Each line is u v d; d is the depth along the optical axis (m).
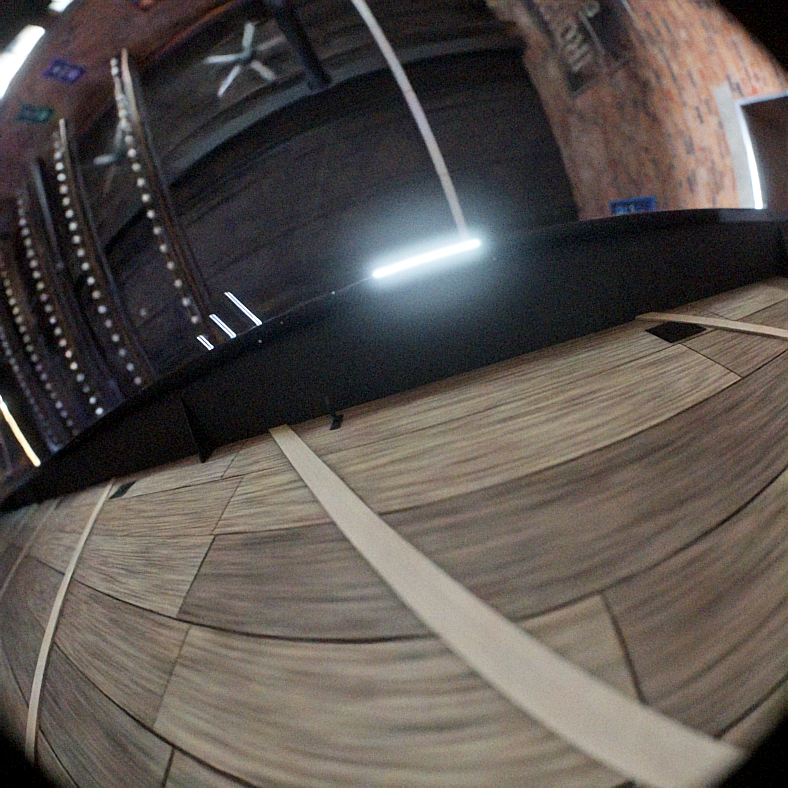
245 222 4.264
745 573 0.087
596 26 0.997
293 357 0.584
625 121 1.801
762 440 0.152
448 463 0.373
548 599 0.178
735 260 0.380
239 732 0.123
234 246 4.462
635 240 0.425
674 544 0.153
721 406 0.224
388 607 0.225
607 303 0.497
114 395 4.724
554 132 3.226
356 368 0.591
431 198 4.073
